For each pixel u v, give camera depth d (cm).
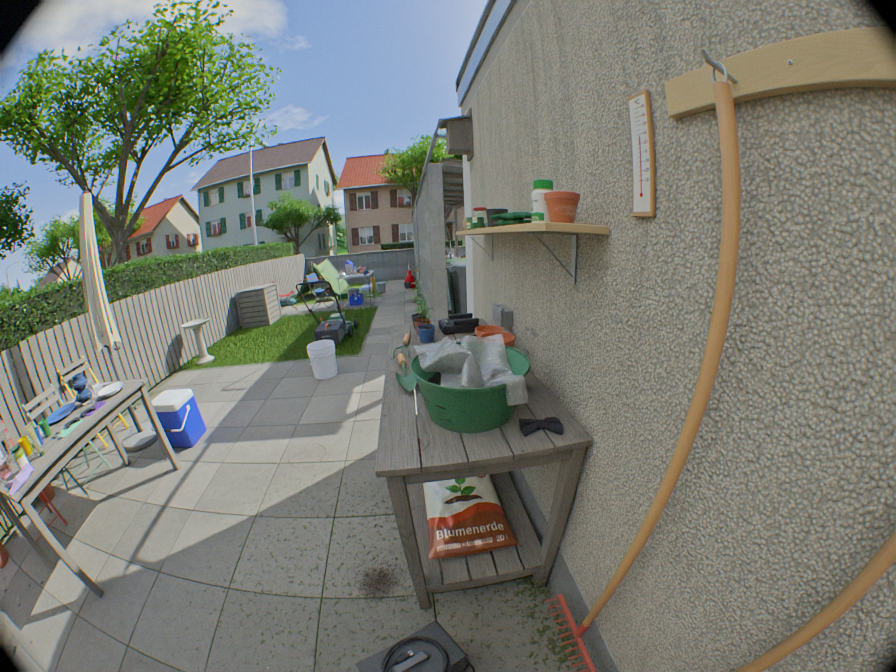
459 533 111.3
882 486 9.1
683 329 45.3
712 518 36.6
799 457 22.5
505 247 138.7
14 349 79.0
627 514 61.4
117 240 544.4
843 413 16.7
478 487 134.9
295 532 135.4
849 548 11.0
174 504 135.1
